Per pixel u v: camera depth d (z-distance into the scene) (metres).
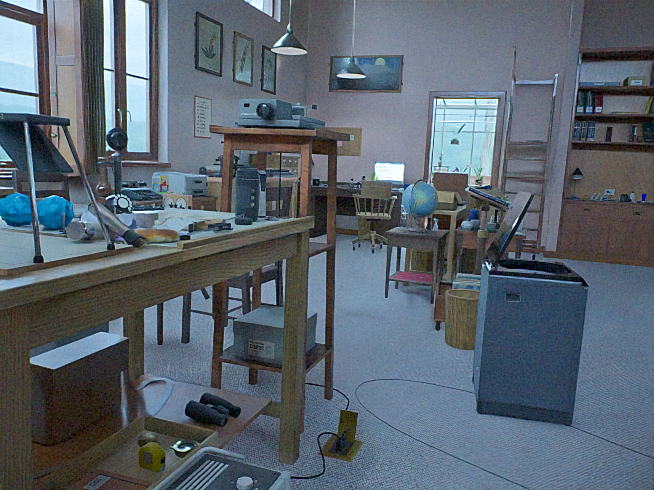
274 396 2.614
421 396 2.693
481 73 7.692
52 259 0.974
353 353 3.254
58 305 0.947
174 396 2.036
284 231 1.719
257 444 2.170
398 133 8.187
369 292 4.817
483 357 2.478
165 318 3.775
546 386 2.442
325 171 8.652
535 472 2.068
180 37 5.524
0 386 0.835
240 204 1.770
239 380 2.782
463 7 7.668
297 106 2.300
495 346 2.463
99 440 1.705
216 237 1.343
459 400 2.669
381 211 7.637
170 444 1.687
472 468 2.073
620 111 6.864
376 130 8.295
